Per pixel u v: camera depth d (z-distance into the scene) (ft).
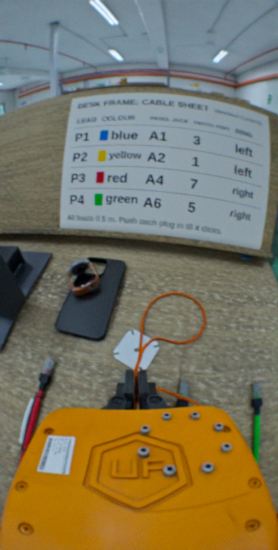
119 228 1.234
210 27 3.477
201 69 12.395
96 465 0.165
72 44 6.263
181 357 0.788
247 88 10.585
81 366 0.753
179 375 0.734
